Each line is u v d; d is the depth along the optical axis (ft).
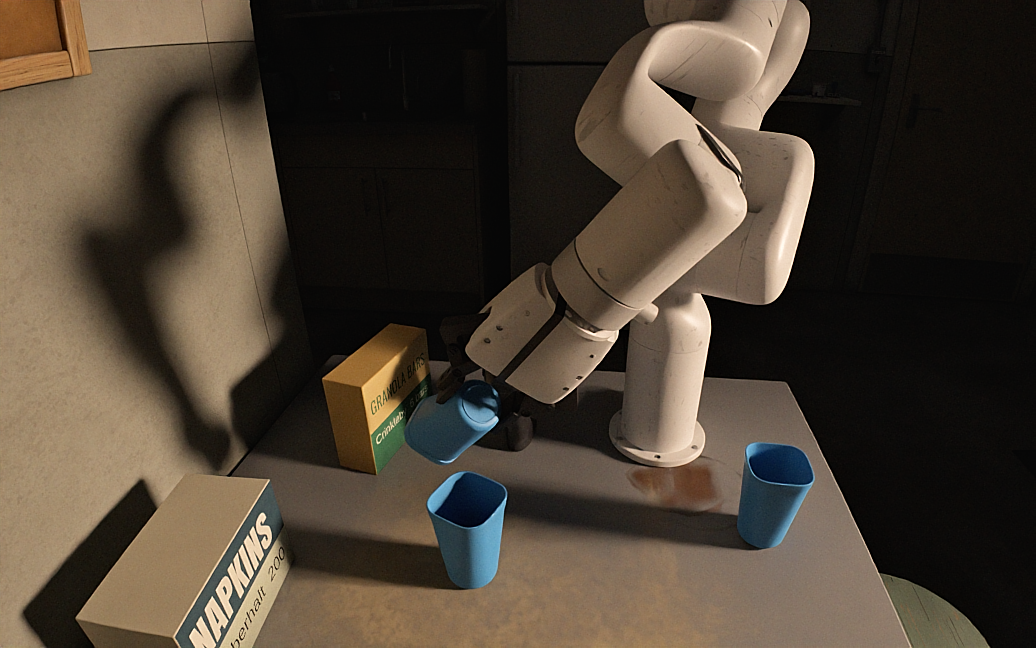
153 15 1.638
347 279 8.694
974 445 5.919
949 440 6.021
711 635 1.592
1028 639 3.727
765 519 1.790
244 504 1.583
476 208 7.921
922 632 2.406
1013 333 8.352
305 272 8.727
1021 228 8.793
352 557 1.856
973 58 7.746
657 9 1.833
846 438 6.123
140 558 1.385
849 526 1.951
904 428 6.251
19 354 1.282
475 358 1.532
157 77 1.696
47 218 1.345
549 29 6.500
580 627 1.628
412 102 8.928
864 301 9.440
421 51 8.794
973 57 7.740
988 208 8.737
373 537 1.937
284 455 2.323
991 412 6.467
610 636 1.600
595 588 1.752
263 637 1.573
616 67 1.348
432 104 9.161
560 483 2.180
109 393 1.597
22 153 1.245
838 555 1.836
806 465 1.797
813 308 9.183
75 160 1.417
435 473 2.232
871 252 9.370
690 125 1.339
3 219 1.211
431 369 2.943
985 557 4.520
